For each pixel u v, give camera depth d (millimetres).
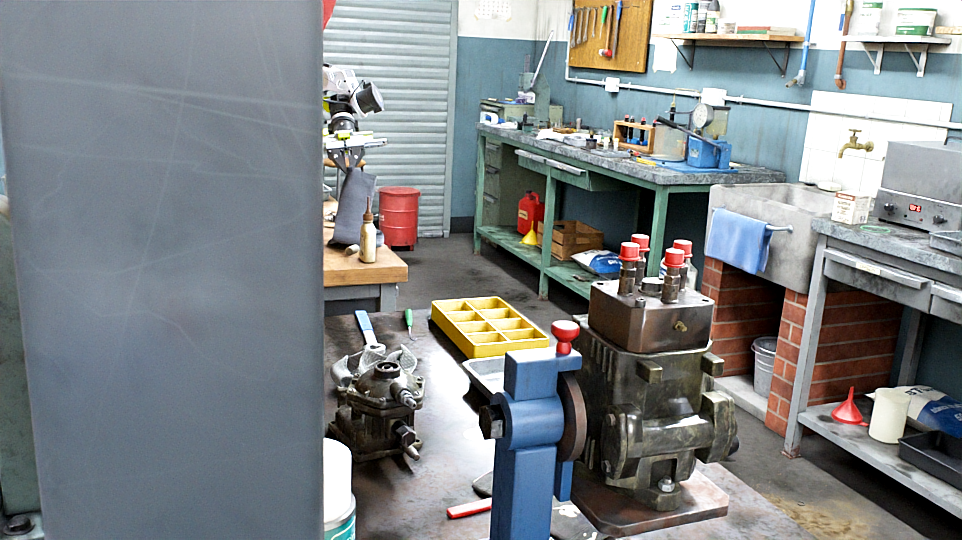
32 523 786
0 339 752
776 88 3718
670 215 4539
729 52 4004
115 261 134
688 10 4065
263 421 151
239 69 133
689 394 745
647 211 4749
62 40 122
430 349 1404
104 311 135
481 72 5909
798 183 3536
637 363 717
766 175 3634
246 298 143
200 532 152
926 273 2382
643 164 3677
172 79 129
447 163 5908
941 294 2302
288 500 157
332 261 1850
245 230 140
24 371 767
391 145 5741
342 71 1987
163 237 135
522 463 727
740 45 3927
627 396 730
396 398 980
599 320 764
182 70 130
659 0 4524
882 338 3141
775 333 3592
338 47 5439
